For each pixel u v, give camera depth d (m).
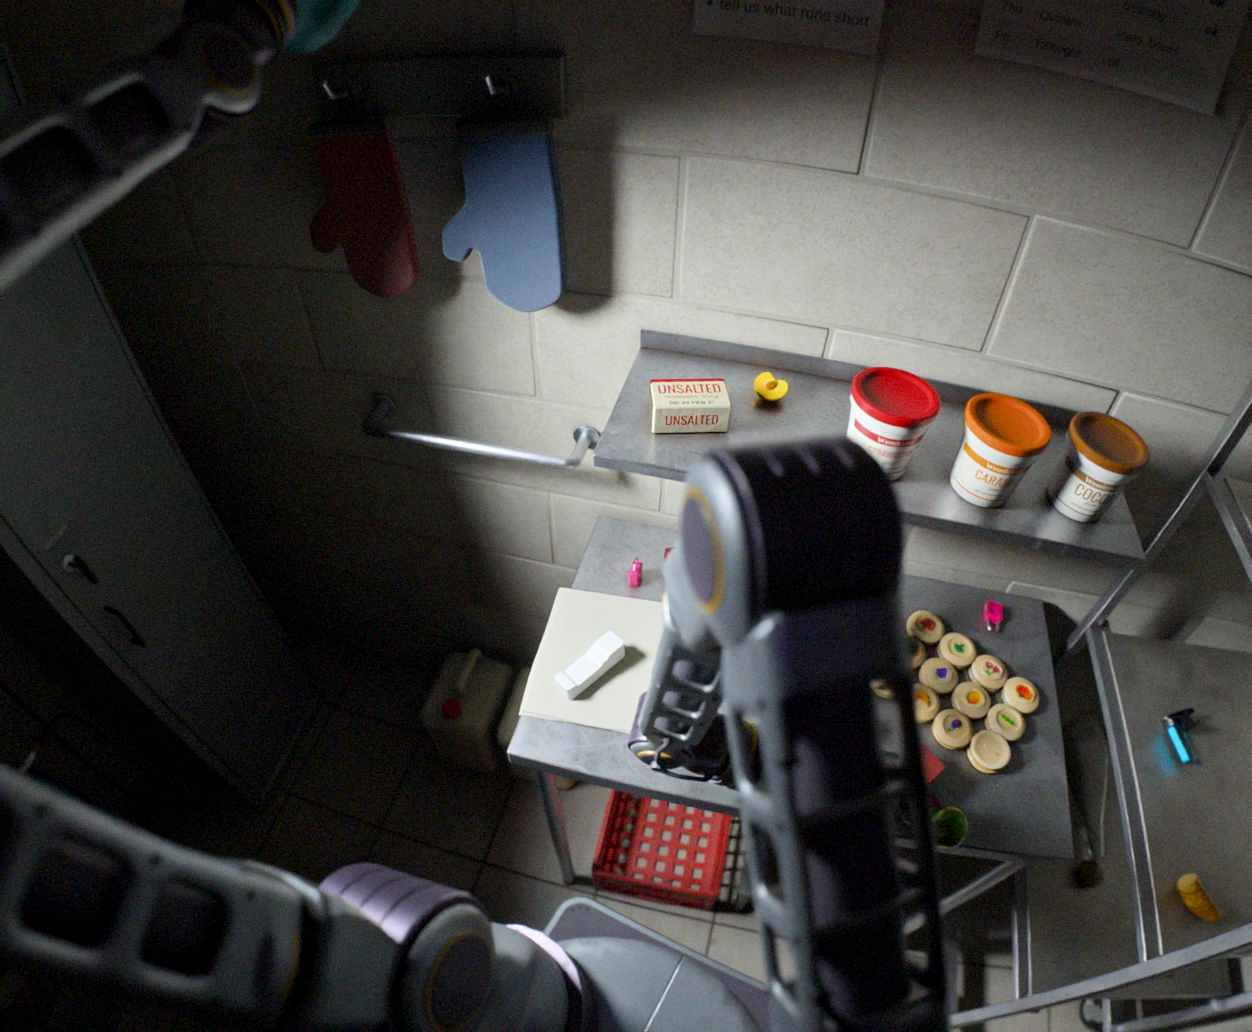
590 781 0.970
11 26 0.813
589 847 1.670
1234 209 0.628
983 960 1.415
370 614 1.879
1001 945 1.436
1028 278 0.787
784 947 1.481
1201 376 0.788
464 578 1.611
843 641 0.340
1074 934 1.016
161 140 0.324
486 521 1.433
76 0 0.772
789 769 0.327
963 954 1.432
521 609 1.639
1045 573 1.130
